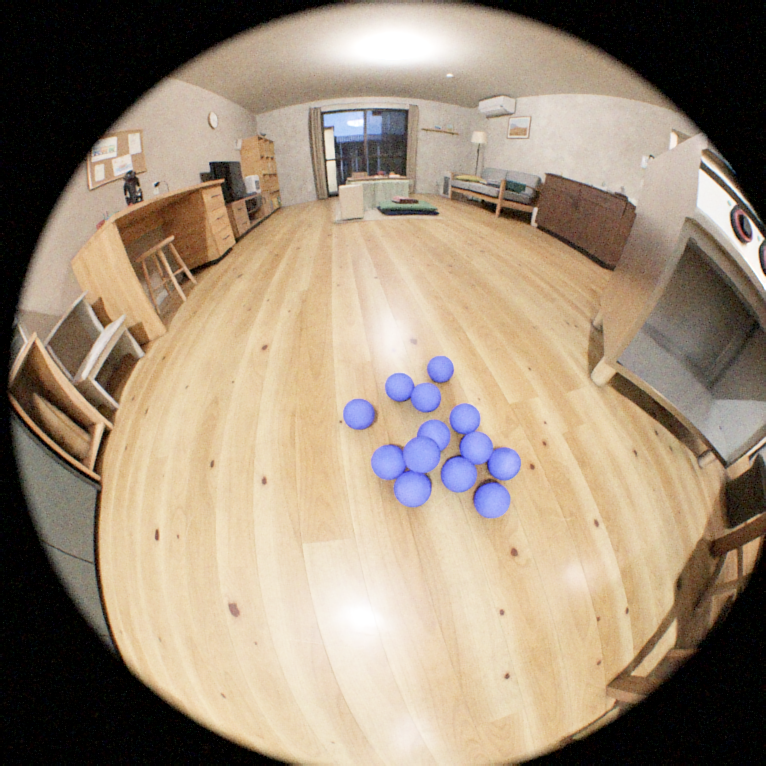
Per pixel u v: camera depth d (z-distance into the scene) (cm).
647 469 42.8
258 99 105.9
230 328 77.2
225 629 20.3
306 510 40.3
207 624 19.5
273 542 35.4
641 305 37.0
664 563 23.7
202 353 68.4
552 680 13.6
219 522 35.7
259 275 108.5
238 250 152.9
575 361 69.2
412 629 26.7
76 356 33.3
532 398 58.8
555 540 35.9
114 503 28.4
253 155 182.3
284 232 173.8
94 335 43.6
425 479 39.9
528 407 56.9
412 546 37.1
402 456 42.8
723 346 36.6
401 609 29.4
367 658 22.3
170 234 96.0
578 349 73.5
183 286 116.9
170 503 35.3
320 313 80.9
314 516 39.7
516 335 75.7
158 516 32.1
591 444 49.5
